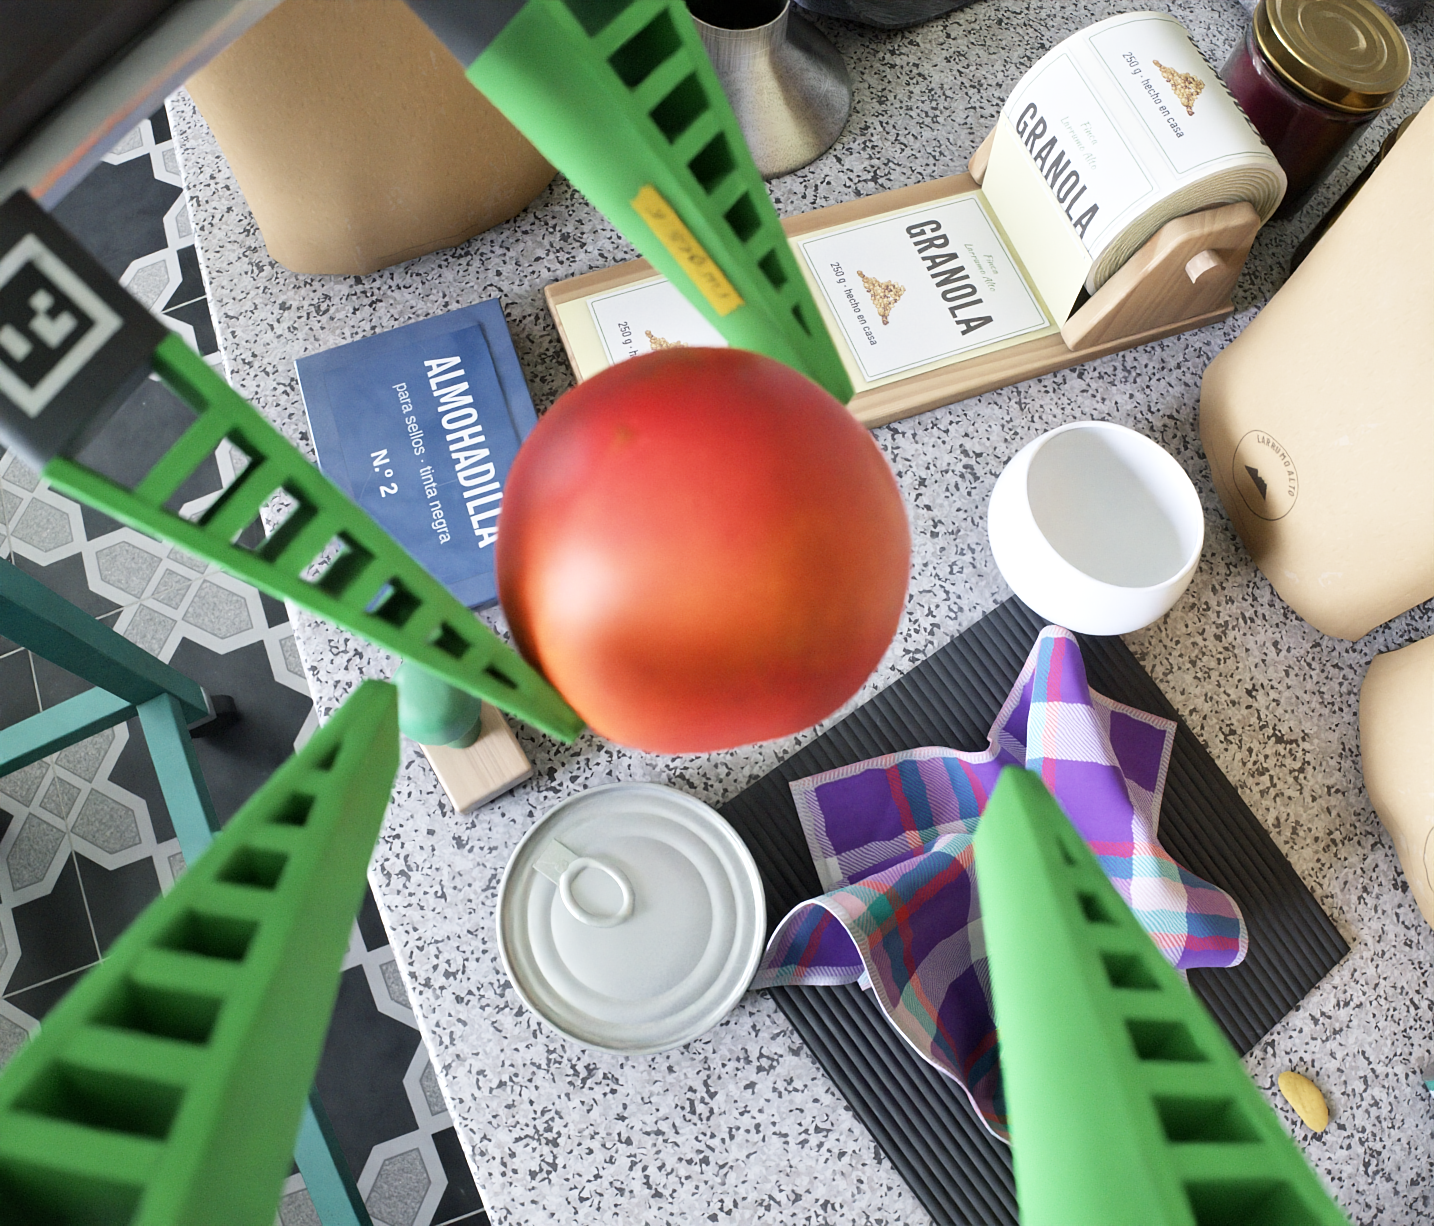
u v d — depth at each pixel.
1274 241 0.482
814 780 0.390
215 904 0.087
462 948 0.370
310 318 0.436
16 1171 0.066
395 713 0.119
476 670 0.135
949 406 0.442
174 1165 0.066
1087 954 0.100
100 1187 0.066
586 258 0.452
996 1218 0.352
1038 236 0.426
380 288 0.442
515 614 0.141
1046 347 0.440
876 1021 0.369
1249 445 0.403
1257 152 0.361
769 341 0.156
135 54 0.109
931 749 0.386
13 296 0.099
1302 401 0.365
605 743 0.394
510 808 0.385
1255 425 0.397
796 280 0.151
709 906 0.342
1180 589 0.374
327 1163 0.956
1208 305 0.442
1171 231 0.376
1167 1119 0.090
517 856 0.341
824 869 0.382
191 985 0.080
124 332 0.105
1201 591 0.427
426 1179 1.145
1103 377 0.452
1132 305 0.414
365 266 0.435
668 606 0.127
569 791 0.388
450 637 0.143
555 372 0.435
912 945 0.340
